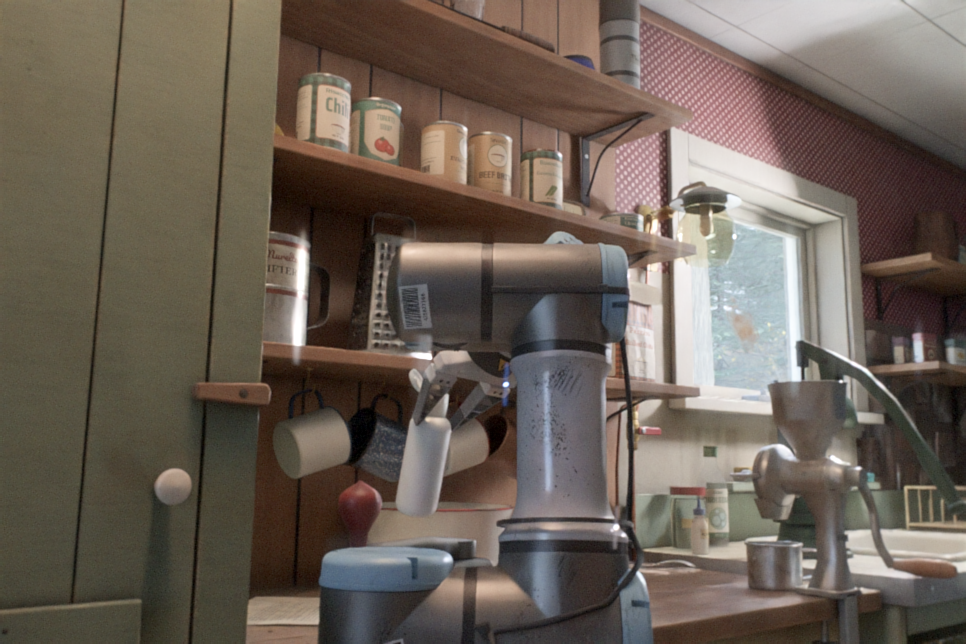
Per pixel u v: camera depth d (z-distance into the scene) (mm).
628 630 556
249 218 919
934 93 2548
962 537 2149
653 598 1274
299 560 1371
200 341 870
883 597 1406
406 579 564
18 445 757
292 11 1379
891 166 2832
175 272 862
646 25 2096
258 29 952
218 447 869
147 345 837
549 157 1546
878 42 2247
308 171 1274
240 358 895
